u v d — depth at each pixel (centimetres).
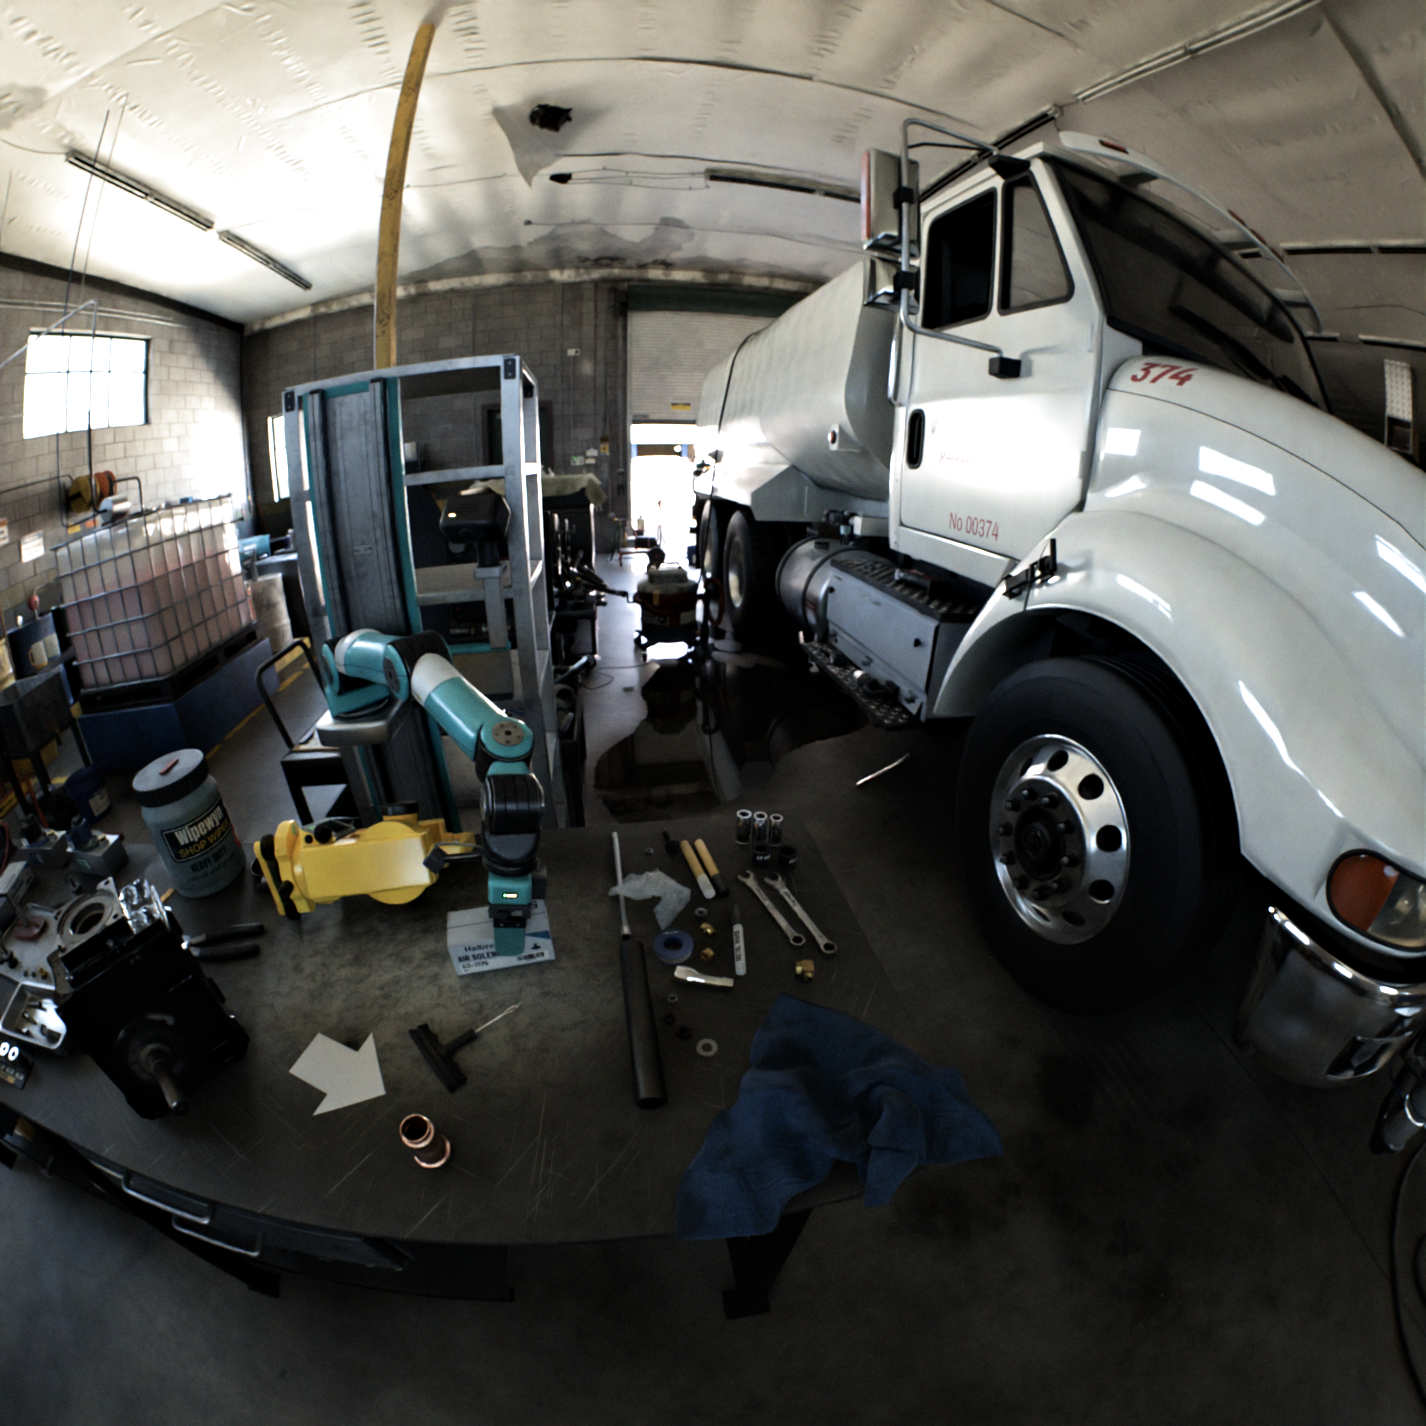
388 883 71.4
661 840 98.4
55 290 171.8
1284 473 79.7
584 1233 41.1
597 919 80.6
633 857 93.9
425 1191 42.3
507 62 206.4
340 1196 39.2
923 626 214.6
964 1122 50.3
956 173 356.9
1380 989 49.2
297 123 191.1
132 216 176.8
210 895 74.7
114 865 73.5
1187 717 109.0
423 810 135.1
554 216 490.2
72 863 69.5
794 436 325.6
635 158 381.0
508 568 137.5
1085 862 127.8
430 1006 63.8
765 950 76.2
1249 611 83.0
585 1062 59.1
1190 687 94.1
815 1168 46.9
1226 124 126.0
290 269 452.4
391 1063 55.4
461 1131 49.3
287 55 107.4
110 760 244.9
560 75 236.4
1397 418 300.9
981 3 120.8
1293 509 80.2
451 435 753.9
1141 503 115.4
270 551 756.1
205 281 380.6
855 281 224.7
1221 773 102.3
